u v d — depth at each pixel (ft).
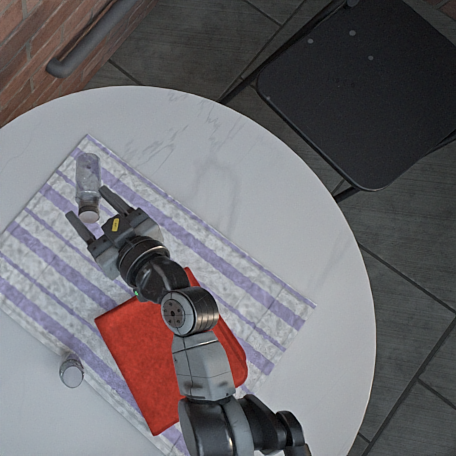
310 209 2.407
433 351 4.595
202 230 2.363
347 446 2.205
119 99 2.509
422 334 4.619
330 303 2.321
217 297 2.300
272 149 2.465
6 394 2.215
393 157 3.376
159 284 1.450
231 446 1.282
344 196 4.092
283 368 2.260
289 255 2.361
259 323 2.281
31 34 2.958
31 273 2.309
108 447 2.181
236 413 1.311
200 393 1.327
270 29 5.196
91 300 2.287
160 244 1.538
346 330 2.298
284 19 5.220
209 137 2.474
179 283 1.453
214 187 2.422
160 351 2.221
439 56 3.520
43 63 3.514
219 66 5.111
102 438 2.187
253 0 5.262
